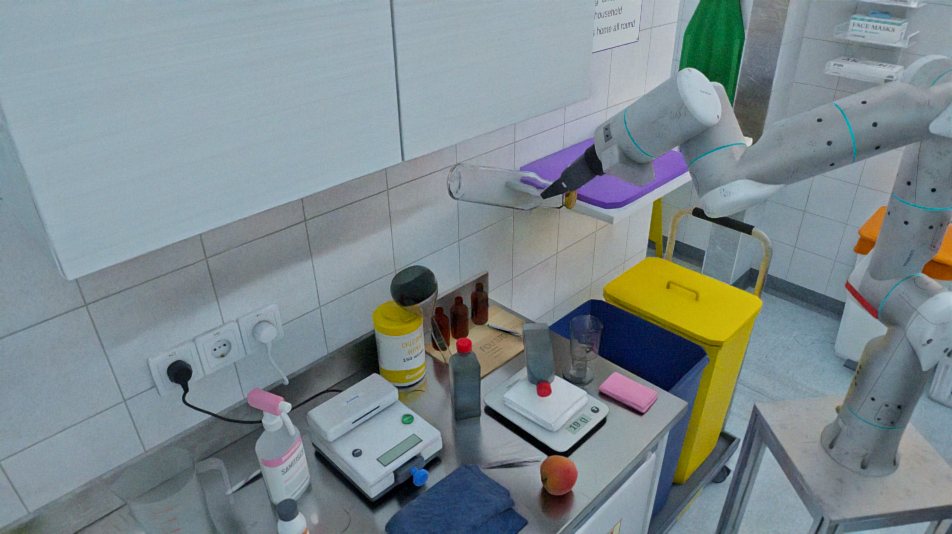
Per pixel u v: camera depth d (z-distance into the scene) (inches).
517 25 37.94
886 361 45.53
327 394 53.66
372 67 31.58
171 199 26.60
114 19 22.59
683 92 36.20
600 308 75.61
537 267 72.29
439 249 59.14
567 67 42.87
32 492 39.06
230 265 43.92
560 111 64.96
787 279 126.82
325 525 42.28
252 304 46.38
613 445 48.22
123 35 23.00
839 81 106.22
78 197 23.88
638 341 73.28
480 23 35.73
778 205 122.46
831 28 103.96
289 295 48.54
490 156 59.63
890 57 99.30
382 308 53.33
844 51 103.88
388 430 46.40
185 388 43.33
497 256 66.05
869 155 37.69
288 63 28.25
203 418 46.75
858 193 110.83
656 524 76.03
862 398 48.14
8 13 20.19
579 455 47.42
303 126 29.97
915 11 94.42
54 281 35.82
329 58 29.65
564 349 58.59
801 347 114.46
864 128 36.54
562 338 60.05
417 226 55.95
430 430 46.36
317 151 31.04
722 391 76.70
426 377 55.44
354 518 42.76
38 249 34.60
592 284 83.33
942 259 91.47
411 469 44.28
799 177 38.58
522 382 51.97
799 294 126.13
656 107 37.65
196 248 41.61
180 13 24.18
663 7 72.02
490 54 37.19
